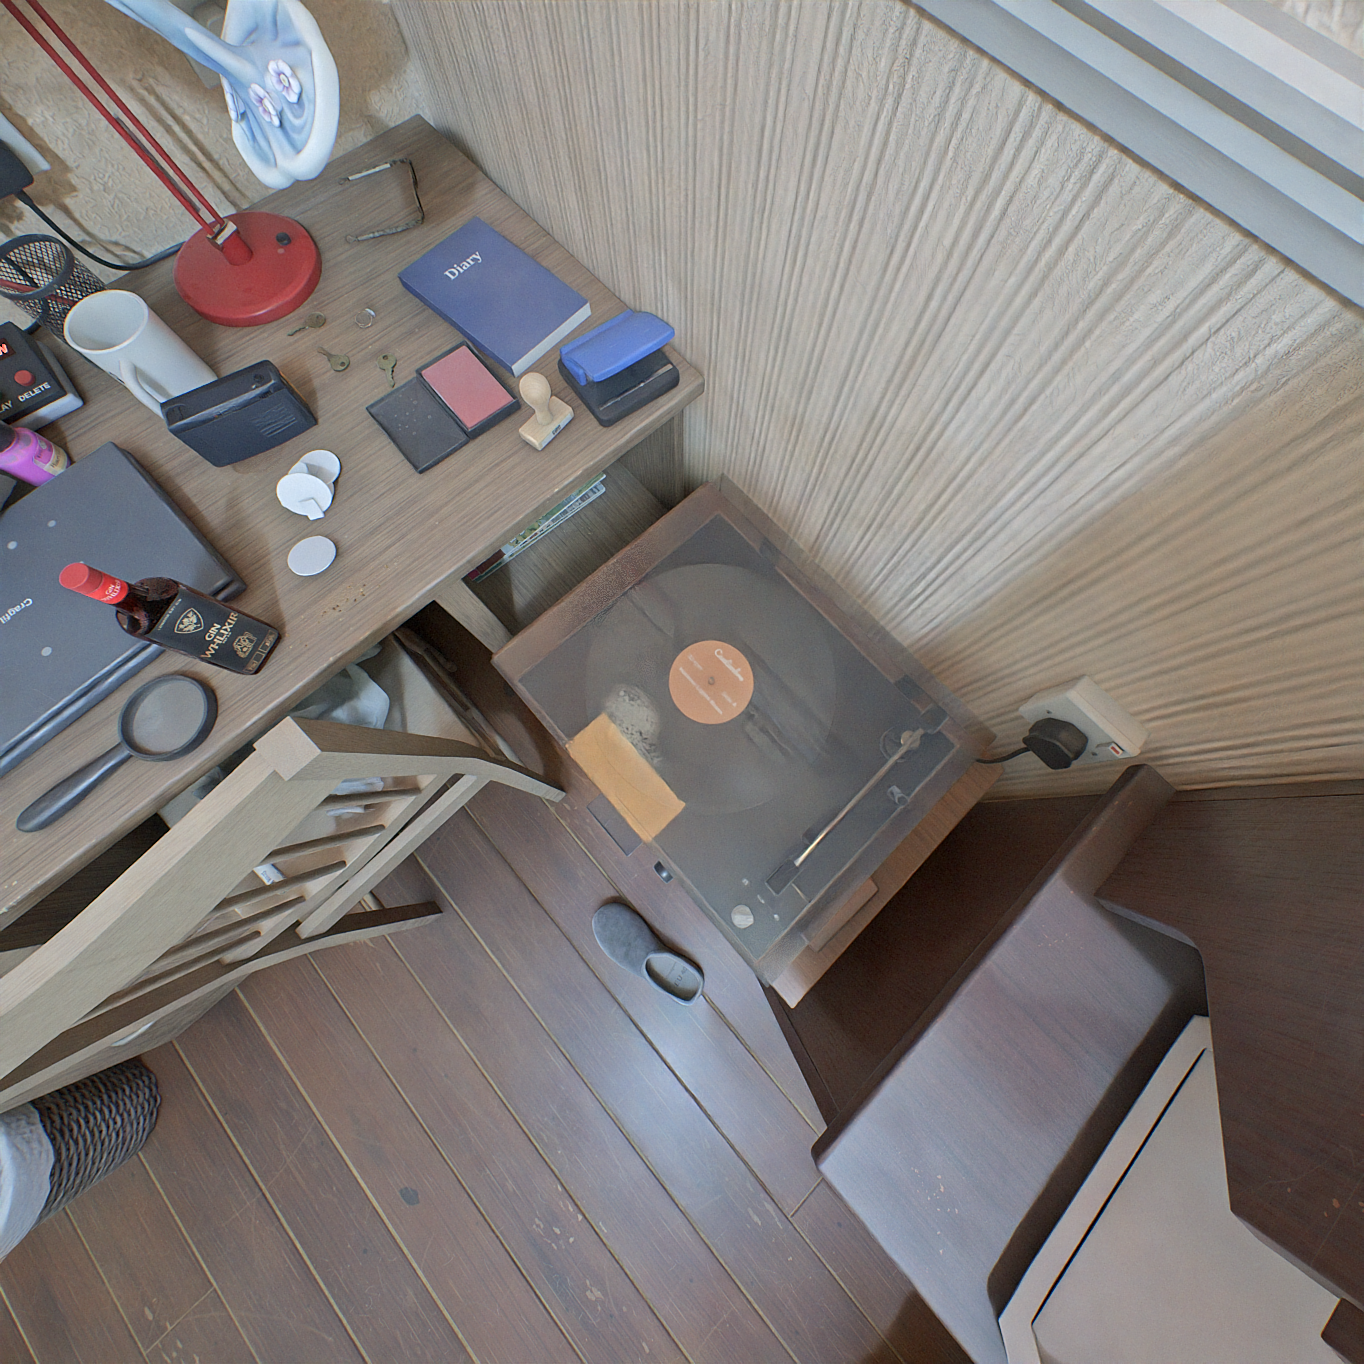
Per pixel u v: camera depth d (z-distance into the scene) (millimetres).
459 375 648
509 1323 1019
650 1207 1071
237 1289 1021
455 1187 1070
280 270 674
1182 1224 435
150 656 553
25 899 509
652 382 651
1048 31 271
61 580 397
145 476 599
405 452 632
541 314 671
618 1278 1041
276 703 557
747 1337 1023
